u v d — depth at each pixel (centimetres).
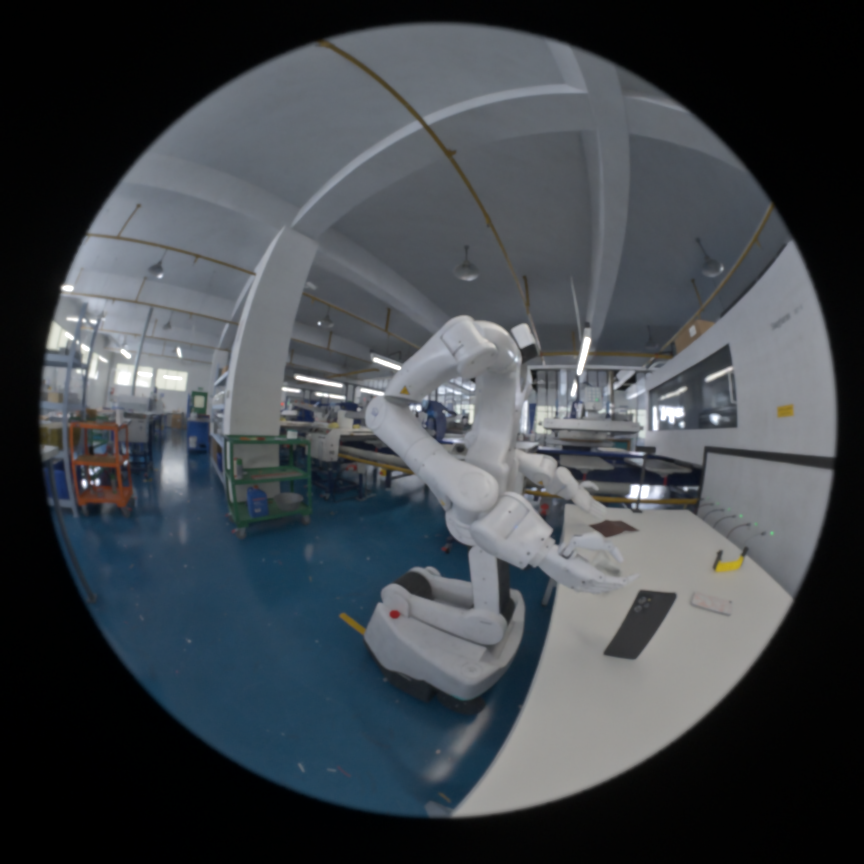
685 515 60.9
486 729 25.1
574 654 20.1
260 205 137.1
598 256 214.7
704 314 238.1
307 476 191.9
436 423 372.3
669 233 129.0
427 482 42.1
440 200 207.1
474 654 45.4
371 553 162.7
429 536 205.4
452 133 81.3
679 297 243.8
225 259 233.1
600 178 92.1
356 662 57.6
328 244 246.9
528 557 27.4
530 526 30.6
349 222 239.2
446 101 57.7
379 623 62.5
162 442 330.0
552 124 51.1
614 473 188.6
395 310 550.5
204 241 161.8
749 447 37.0
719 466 64.2
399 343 809.6
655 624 13.5
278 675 34.8
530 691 15.1
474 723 28.8
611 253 186.7
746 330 31.8
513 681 49.1
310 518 206.7
